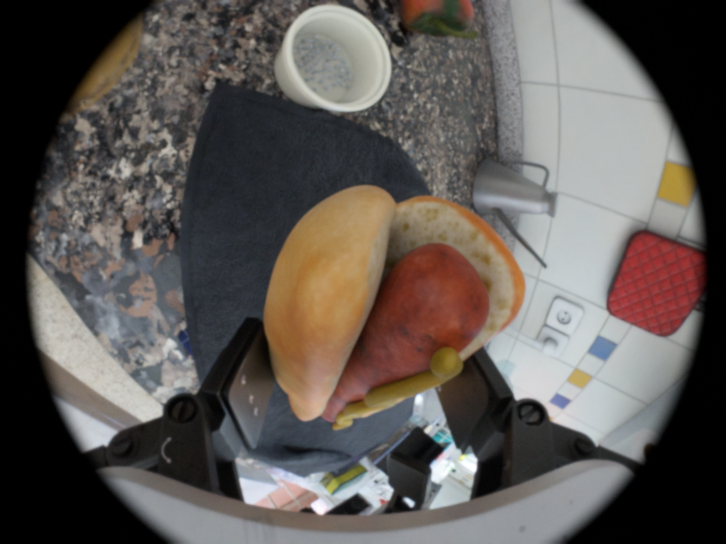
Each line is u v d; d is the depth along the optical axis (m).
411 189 0.249
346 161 0.200
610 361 0.354
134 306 0.119
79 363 0.525
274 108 0.140
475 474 0.051
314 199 0.193
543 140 0.333
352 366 0.065
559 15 0.172
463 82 0.271
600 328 0.366
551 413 0.547
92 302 0.093
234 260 0.165
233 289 0.170
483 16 0.249
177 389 0.155
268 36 0.114
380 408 0.077
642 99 0.153
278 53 0.116
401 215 0.063
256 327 0.078
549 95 0.276
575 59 0.201
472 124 0.316
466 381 0.068
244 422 0.056
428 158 0.274
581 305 0.396
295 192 0.180
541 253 0.442
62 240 0.070
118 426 0.168
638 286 0.253
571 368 0.456
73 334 0.501
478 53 0.272
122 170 0.090
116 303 0.108
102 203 0.086
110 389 0.649
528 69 0.275
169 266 0.133
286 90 0.135
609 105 0.201
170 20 0.066
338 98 0.168
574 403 0.466
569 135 0.288
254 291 0.183
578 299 0.399
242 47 0.107
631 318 0.277
